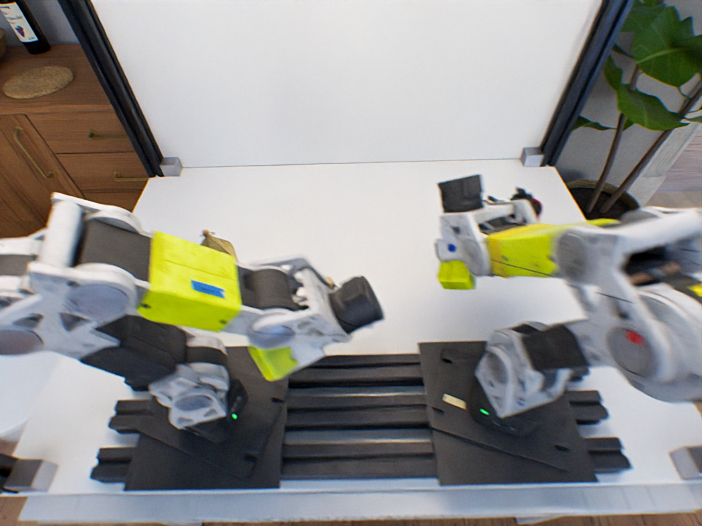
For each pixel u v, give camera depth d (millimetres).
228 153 965
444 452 504
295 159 981
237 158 977
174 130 912
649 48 1051
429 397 551
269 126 907
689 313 227
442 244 506
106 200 1324
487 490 517
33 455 556
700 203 1969
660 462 530
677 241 275
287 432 569
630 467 492
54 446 564
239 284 352
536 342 369
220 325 337
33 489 507
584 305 287
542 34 756
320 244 811
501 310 696
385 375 580
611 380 607
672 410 575
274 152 964
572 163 1723
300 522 1133
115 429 552
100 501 520
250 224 855
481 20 736
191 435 517
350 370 587
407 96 853
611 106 1509
